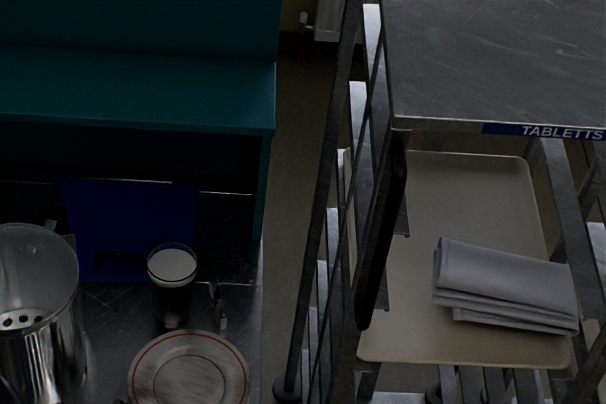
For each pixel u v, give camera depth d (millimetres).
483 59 1232
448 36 1255
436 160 1893
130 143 1990
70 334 1523
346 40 1714
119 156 2016
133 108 1728
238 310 1851
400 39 1242
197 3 1744
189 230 1953
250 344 1806
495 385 1988
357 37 3478
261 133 1736
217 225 1976
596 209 3278
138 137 1978
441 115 1161
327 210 2022
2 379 918
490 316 1639
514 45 1256
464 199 1846
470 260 1669
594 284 1534
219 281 1889
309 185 3228
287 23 3559
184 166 2039
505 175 1895
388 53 1224
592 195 2009
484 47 1247
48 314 1695
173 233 1944
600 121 1180
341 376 1553
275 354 2805
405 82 1192
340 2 3372
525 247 1785
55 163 2029
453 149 3395
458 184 1869
